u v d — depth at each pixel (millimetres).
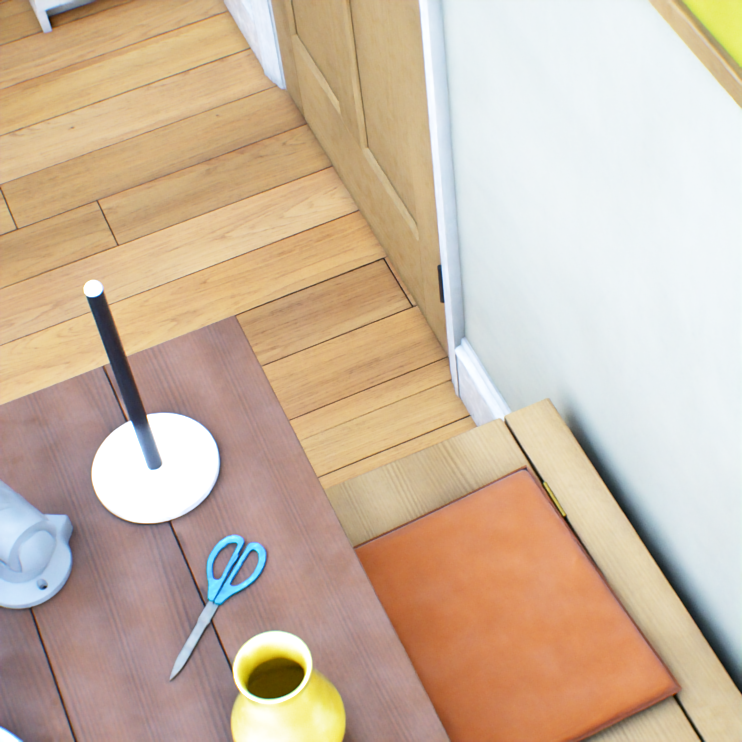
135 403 1836
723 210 1608
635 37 1651
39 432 2009
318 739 1617
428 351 2980
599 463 2322
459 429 2868
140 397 1842
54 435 2004
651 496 2158
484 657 2062
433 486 2266
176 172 3321
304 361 2992
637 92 1697
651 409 2027
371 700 1749
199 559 1876
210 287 3124
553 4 1826
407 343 2996
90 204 3288
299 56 3188
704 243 1681
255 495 1923
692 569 2115
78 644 1823
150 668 1797
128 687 1785
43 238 3242
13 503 1780
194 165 3329
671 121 1644
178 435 1968
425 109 2479
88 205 3287
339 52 2865
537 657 2056
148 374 2049
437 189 2528
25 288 3164
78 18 3641
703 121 1575
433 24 2229
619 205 1866
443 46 2266
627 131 1761
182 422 1980
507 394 2660
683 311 1805
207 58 3523
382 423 2891
